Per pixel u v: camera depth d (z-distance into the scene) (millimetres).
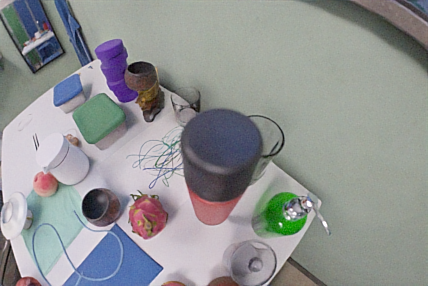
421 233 141
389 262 238
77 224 331
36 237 300
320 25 152
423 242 137
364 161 215
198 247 313
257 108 348
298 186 373
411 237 166
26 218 288
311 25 161
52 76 1350
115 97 569
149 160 423
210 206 182
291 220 222
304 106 258
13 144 480
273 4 174
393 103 132
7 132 526
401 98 119
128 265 288
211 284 239
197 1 252
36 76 1199
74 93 501
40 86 1298
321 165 303
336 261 455
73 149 347
